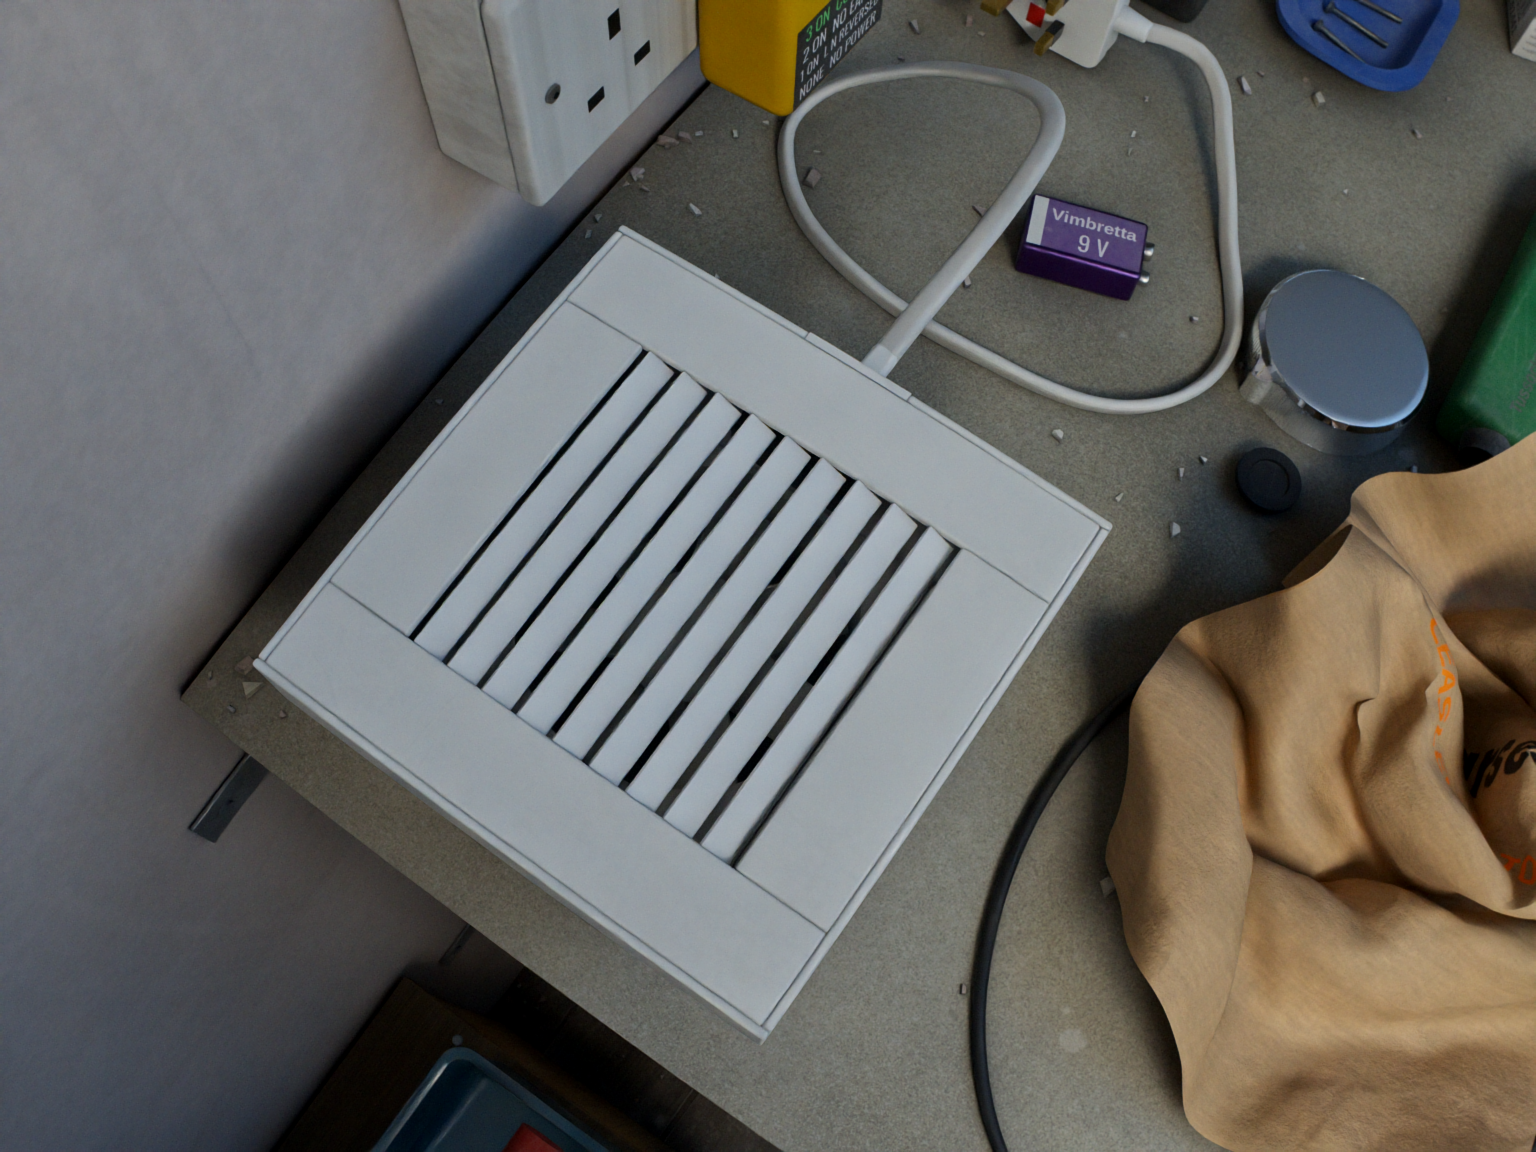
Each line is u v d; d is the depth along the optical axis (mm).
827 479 354
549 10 326
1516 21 513
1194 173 498
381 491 468
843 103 507
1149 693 403
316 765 444
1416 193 496
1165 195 495
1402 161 500
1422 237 491
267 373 395
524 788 332
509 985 1306
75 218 286
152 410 357
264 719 448
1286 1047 414
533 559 348
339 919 755
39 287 290
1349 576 378
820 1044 419
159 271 324
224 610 456
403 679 340
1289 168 499
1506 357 445
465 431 357
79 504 352
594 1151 776
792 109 408
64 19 245
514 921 431
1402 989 396
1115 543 459
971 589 343
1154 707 401
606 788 332
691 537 352
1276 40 517
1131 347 478
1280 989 411
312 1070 883
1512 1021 408
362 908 780
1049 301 483
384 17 334
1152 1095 413
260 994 711
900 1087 416
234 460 407
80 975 512
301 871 662
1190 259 487
